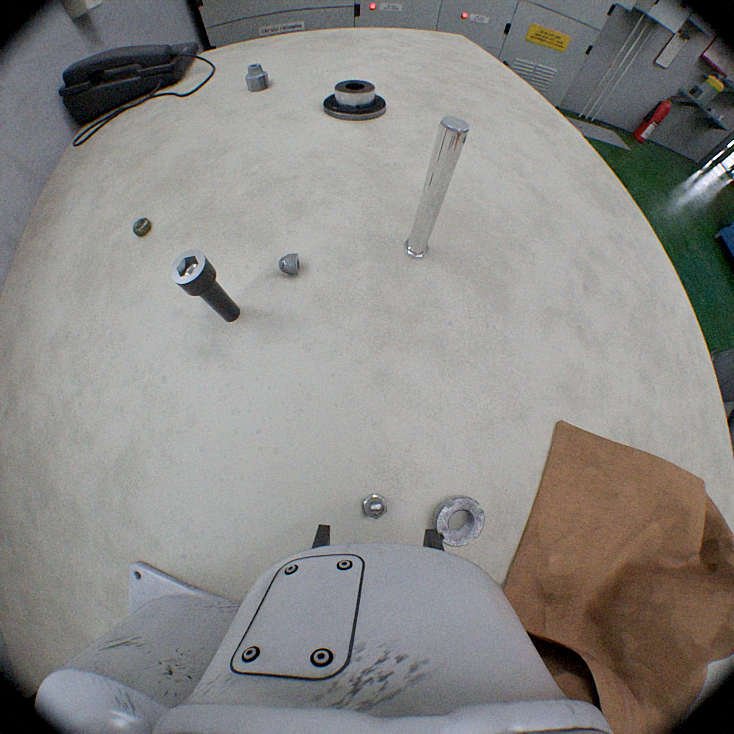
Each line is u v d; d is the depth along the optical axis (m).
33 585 0.093
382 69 0.252
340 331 0.154
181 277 0.103
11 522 0.103
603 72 1.183
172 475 0.129
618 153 1.501
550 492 0.132
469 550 0.126
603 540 0.112
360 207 0.178
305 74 0.243
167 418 0.137
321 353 0.150
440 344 0.154
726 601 0.053
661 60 0.912
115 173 0.193
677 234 1.288
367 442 0.140
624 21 0.749
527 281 0.169
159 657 0.057
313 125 0.206
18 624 0.079
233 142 0.199
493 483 0.136
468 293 0.164
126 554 0.113
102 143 0.213
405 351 0.153
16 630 0.077
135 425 0.134
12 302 0.152
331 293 0.160
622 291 0.174
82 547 0.109
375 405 0.144
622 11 0.692
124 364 0.144
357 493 0.133
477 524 0.122
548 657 0.079
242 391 0.143
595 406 0.148
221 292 0.129
